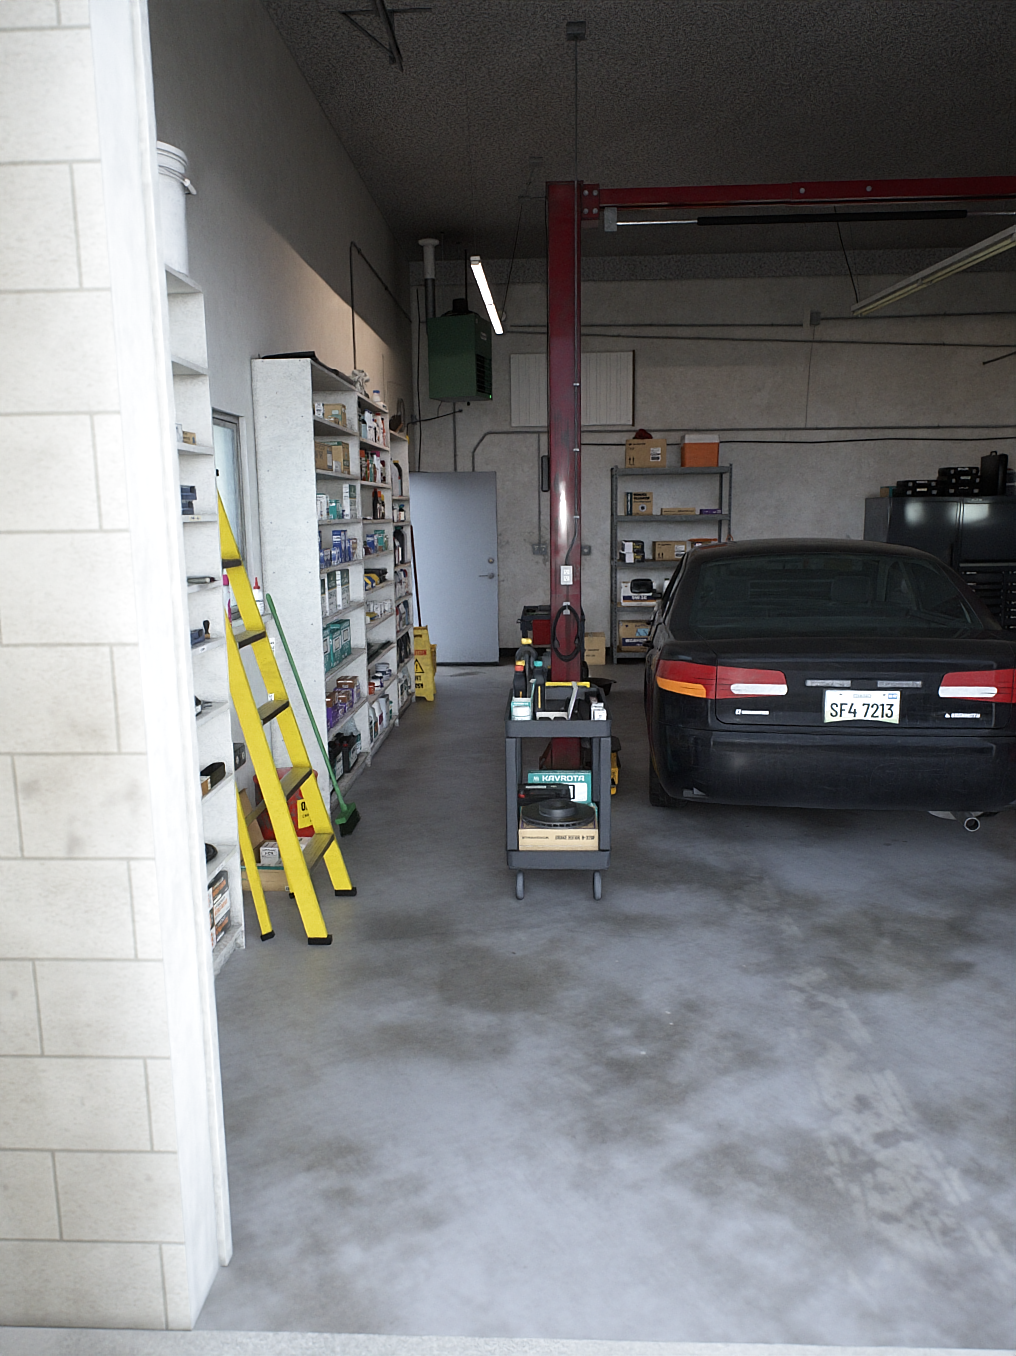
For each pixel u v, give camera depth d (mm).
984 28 5580
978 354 10531
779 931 3888
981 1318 2027
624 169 7814
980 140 7299
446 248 10088
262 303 5137
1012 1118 2685
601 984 3475
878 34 5633
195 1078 2054
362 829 5212
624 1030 3166
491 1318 2045
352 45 5677
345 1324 2035
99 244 1665
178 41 3984
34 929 1885
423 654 8760
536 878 4484
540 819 4194
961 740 4206
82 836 1848
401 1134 2653
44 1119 1954
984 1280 2126
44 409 1716
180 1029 1973
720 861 4667
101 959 1889
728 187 5730
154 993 1897
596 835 4143
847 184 5695
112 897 1867
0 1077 1942
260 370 4924
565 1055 3026
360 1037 3147
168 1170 1961
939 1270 2156
